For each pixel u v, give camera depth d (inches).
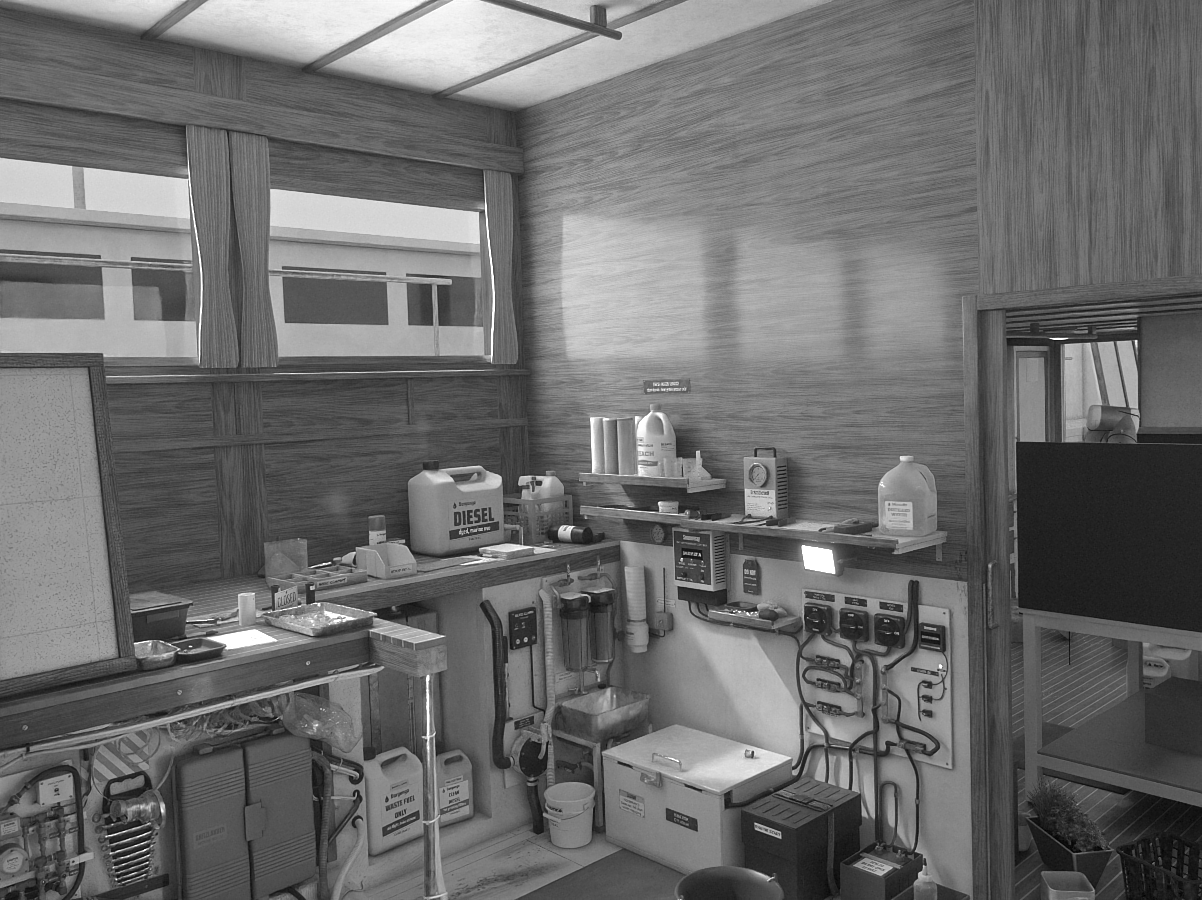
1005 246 124.18
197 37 144.91
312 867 131.16
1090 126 116.24
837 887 137.96
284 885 128.54
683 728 164.05
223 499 152.36
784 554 150.96
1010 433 286.12
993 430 127.31
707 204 157.59
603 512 165.46
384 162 170.57
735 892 125.00
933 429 132.49
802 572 148.81
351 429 166.56
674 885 140.77
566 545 172.60
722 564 158.27
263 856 126.58
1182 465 142.68
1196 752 157.36
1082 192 117.30
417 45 151.49
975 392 127.56
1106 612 151.48
